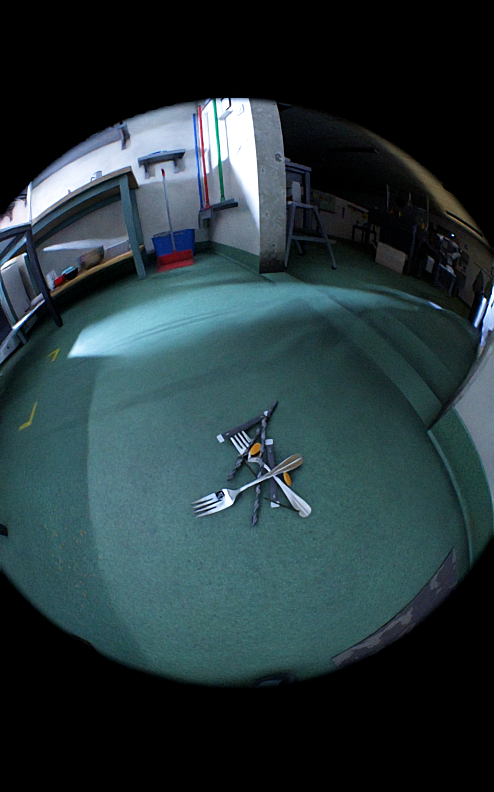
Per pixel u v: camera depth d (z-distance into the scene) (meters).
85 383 0.450
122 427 0.356
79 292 1.272
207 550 0.217
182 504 0.264
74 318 0.829
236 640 0.102
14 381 0.535
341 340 0.498
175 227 1.244
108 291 1.030
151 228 1.163
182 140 0.447
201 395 0.398
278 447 0.319
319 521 0.233
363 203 3.518
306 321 0.562
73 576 0.136
